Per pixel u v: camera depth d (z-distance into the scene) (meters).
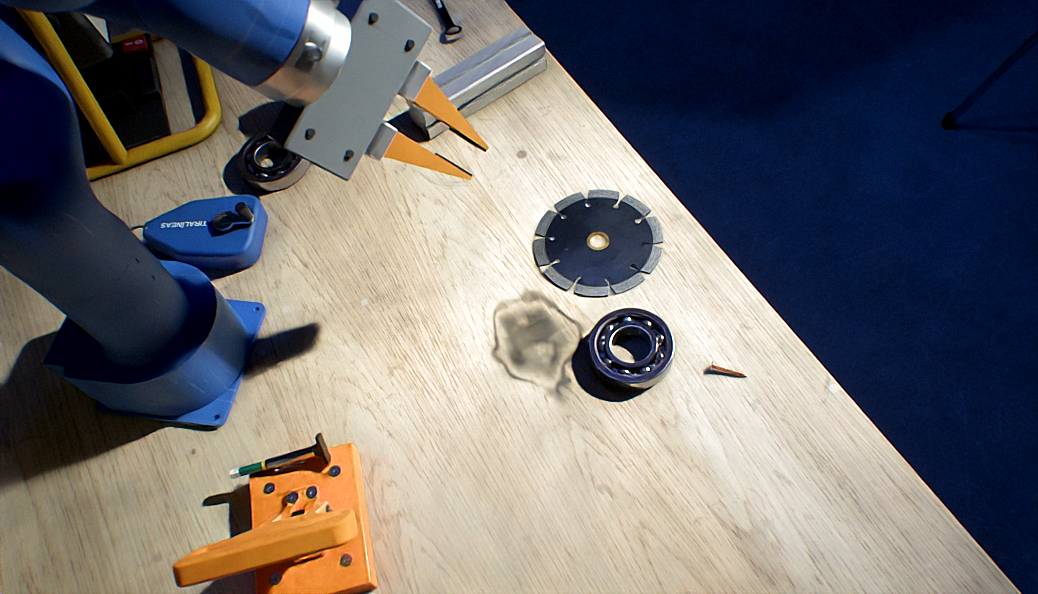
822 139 1.932
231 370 0.728
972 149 1.875
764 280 1.753
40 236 0.528
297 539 0.527
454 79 0.863
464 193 0.830
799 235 1.802
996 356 1.615
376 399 0.722
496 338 0.741
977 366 1.608
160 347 0.671
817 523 0.631
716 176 1.907
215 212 0.810
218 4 0.452
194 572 0.525
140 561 0.668
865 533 0.624
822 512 0.635
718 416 0.683
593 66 2.127
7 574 0.673
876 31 2.092
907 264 1.739
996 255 1.729
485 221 0.810
